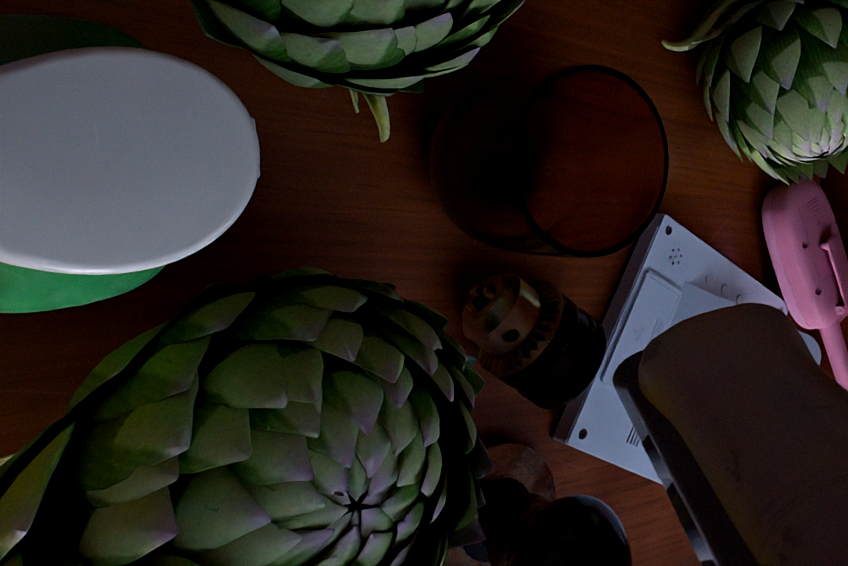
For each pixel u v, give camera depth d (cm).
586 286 40.5
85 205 12.9
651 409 5.1
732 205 48.6
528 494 34.0
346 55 22.2
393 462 20.6
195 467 18.2
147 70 13.5
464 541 22.7
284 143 30.6
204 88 14.1
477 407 36.0
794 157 43.0
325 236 31.6
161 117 13.6
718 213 47.6
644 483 42.9
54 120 12.8
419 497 22.8
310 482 19.1
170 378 19.0
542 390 34.4
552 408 35.2
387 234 33.3
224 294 23.9
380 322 22.8
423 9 23.1
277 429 19.2
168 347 20.2
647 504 43.0
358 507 23.8
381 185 33.2
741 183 49.2
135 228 13.3
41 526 21.0
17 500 18.8
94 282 16.7
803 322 48.8
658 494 43.6
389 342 21.9
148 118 13.5
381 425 20.7
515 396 37.4
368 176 32.8
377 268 33.0
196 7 23.4
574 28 40.5
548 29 39.4
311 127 31.3
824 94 39.6
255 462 18.9
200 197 14.0
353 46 21.8
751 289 47.3
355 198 32.4
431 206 34.7
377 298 25.6
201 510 18.5
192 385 19.2
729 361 5.1
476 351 36.1
